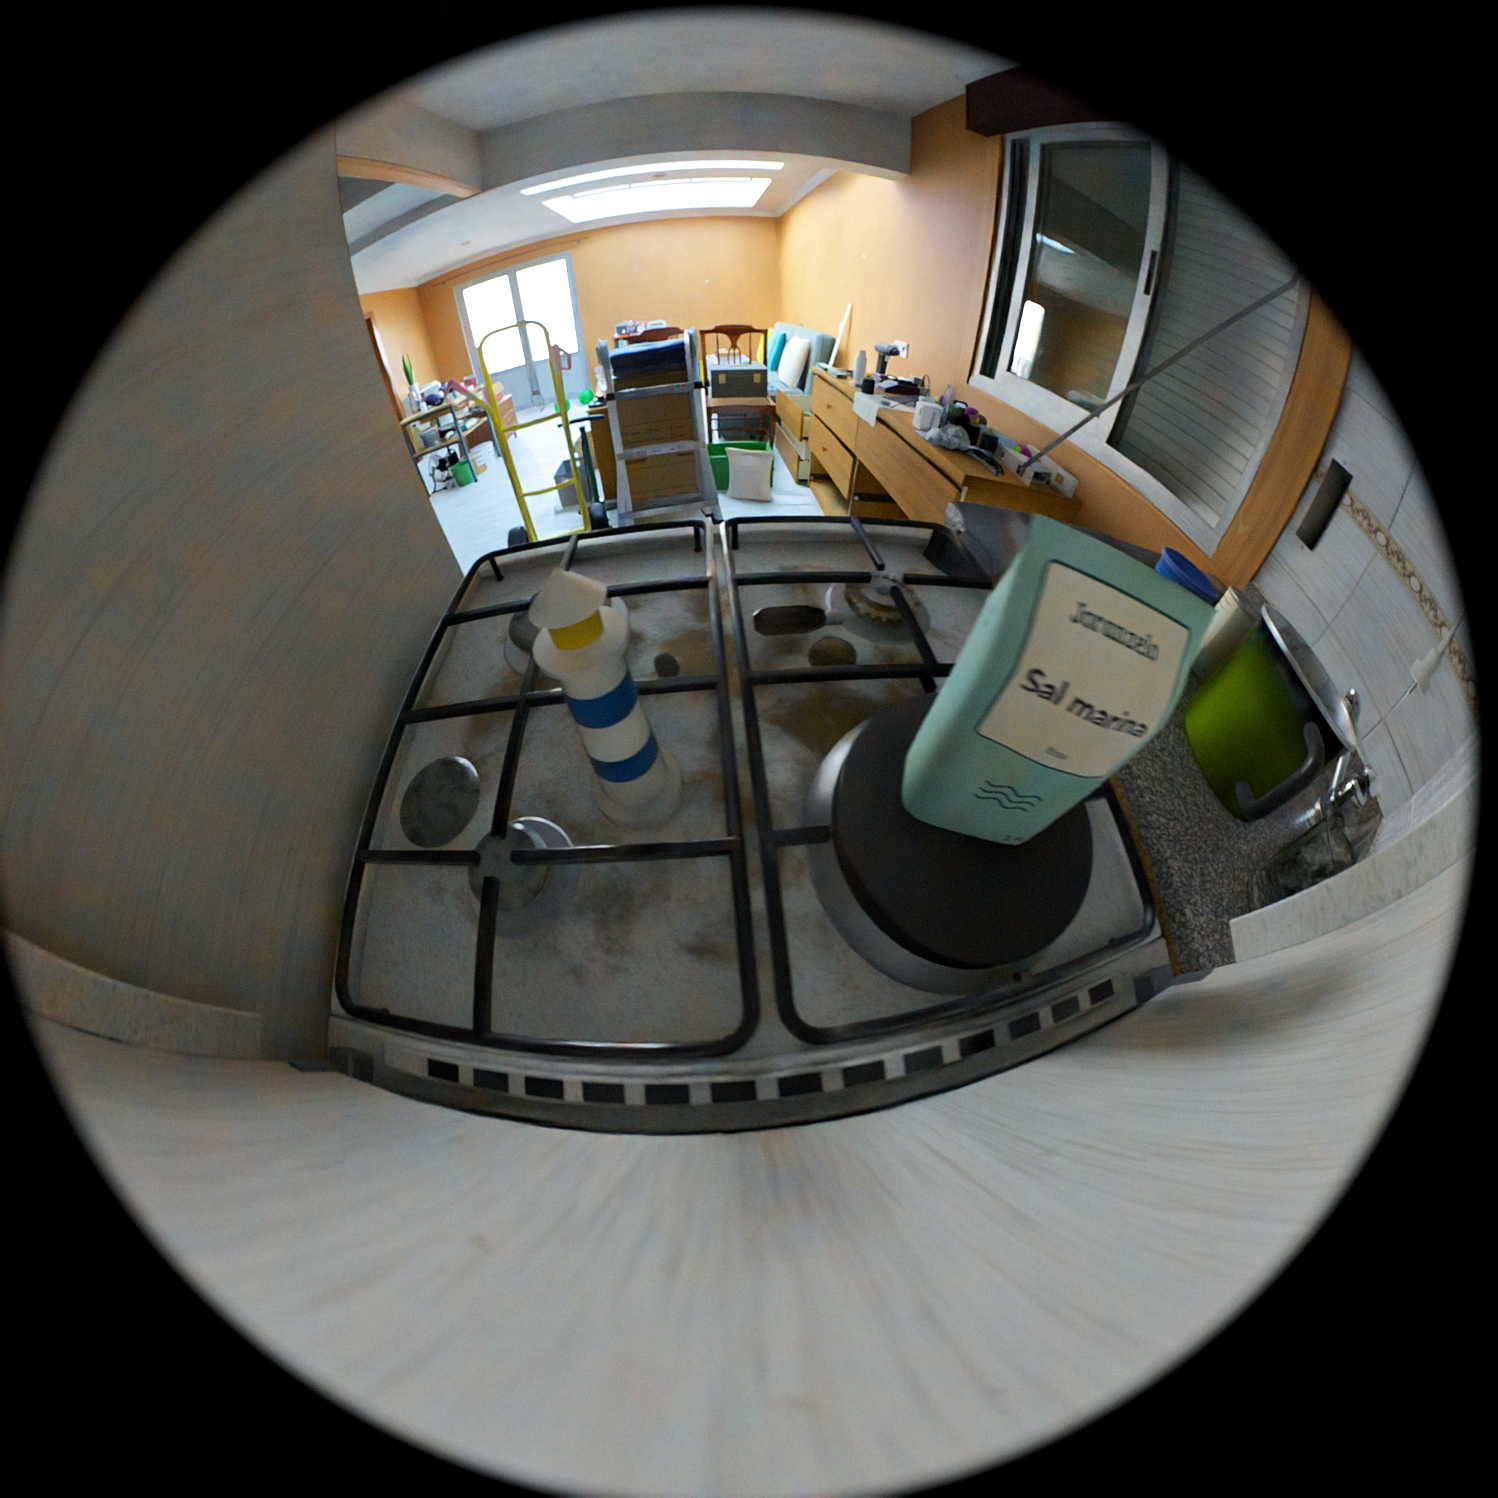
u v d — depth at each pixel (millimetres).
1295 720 129
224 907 128
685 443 1577
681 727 311
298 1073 109
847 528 437
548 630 156
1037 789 166
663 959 228
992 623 134
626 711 198
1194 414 403
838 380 1379
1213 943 162
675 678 283
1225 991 95
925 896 204
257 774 171
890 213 903
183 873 101
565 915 240
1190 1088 53
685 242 2538
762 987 219
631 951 230
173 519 73
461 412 3798
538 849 221
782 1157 113
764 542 442
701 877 253
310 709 223
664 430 1706
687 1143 133
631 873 255
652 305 3244
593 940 233
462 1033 167
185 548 90
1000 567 369
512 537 1605
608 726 197
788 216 2023
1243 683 180
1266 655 151
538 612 146
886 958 213
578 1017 209
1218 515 472
